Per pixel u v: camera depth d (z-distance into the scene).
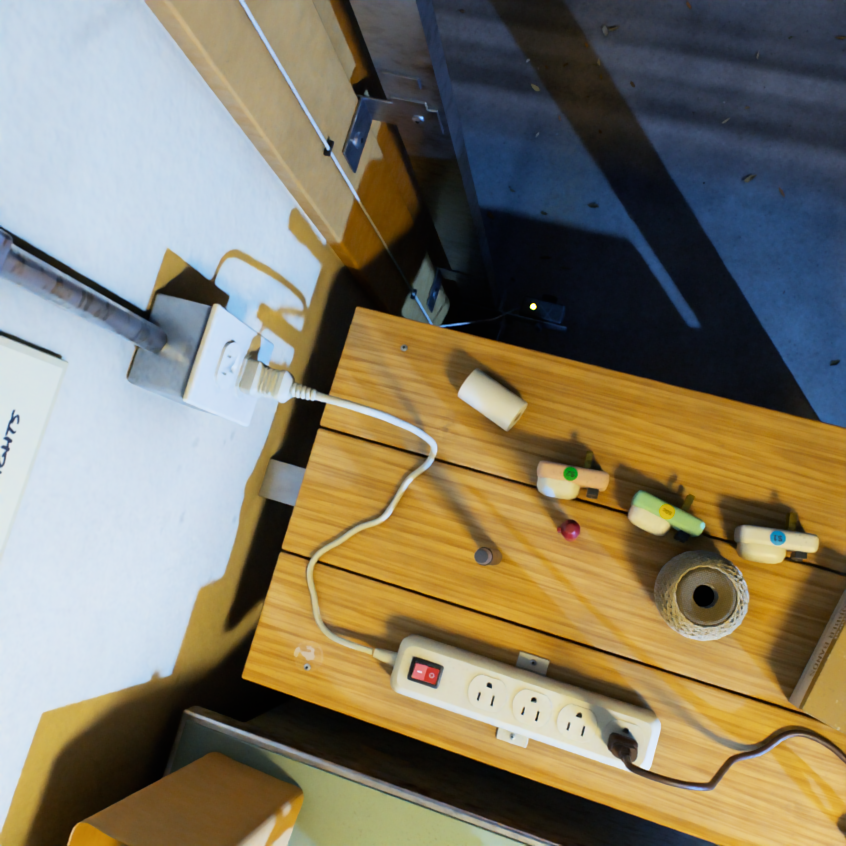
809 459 0.793
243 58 0.604
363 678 0.829
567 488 0.791
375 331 0.879
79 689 0.658
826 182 1.561
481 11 1.720
